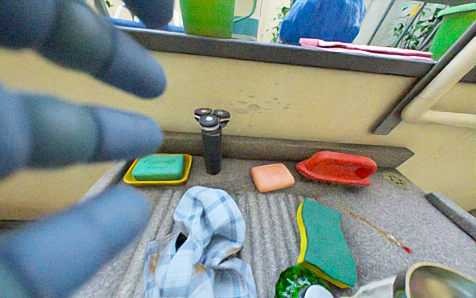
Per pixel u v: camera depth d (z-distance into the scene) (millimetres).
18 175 458
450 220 278
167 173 271
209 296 138
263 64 243
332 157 275
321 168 312
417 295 164
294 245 220
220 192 225
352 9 343
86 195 232
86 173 451
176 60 239
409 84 266
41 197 556
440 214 287
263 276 188
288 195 291
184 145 331
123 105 294
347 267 182
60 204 596
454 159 408
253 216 250
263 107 297
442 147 376
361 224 256
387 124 308
